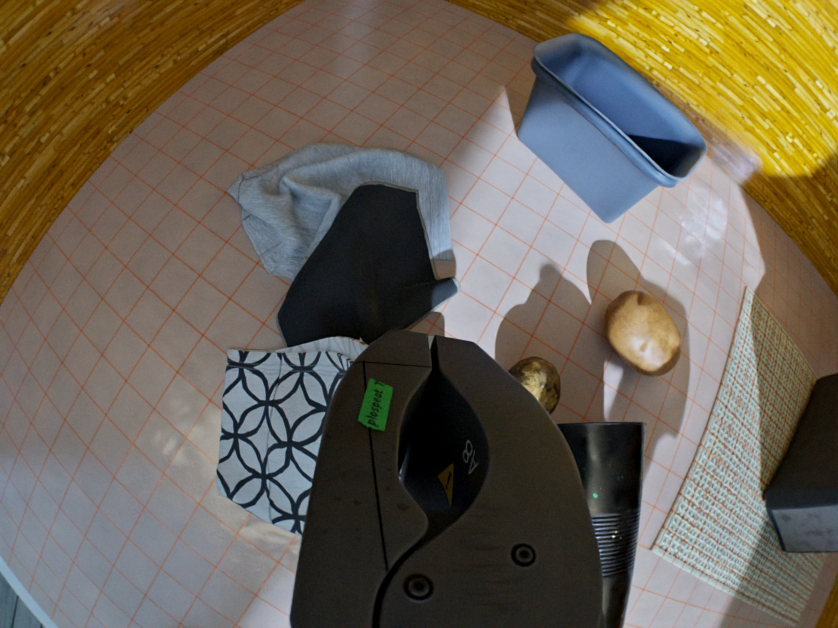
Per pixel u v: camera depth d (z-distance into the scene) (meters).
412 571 0.064
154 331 0.358
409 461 0.148
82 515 0.279
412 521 0.073
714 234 0.503
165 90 0.443
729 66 0.408
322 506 0.072
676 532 0.352
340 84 0.492
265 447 0.323
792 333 0.474
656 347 0.361
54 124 0.300
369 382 0.106
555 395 0.346
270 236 0.405
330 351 0.316
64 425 0.307
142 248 0.384
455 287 0.384
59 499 0.277
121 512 0.292
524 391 0.118
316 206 0.415
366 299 0.360
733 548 0.348
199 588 0.282
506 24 0.589
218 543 0.303
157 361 0.349
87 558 0.263
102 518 0.284
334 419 0.092
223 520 0.311
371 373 0.111
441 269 0.420
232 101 0.464
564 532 0.076
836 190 0.402
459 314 0.407
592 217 0.471
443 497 0.122
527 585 0.064
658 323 0.363
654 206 0.497
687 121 0.374
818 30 0.244
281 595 0.295
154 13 0.333
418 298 0.378
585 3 0.476
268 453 0.320
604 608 0.235
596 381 0.402
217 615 0.275
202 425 0.338
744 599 0.321
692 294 0.459
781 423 0.415
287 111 0.466
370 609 0.056
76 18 0.236
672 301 0.450
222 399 0.347
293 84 0.484
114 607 0.250
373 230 0.384
